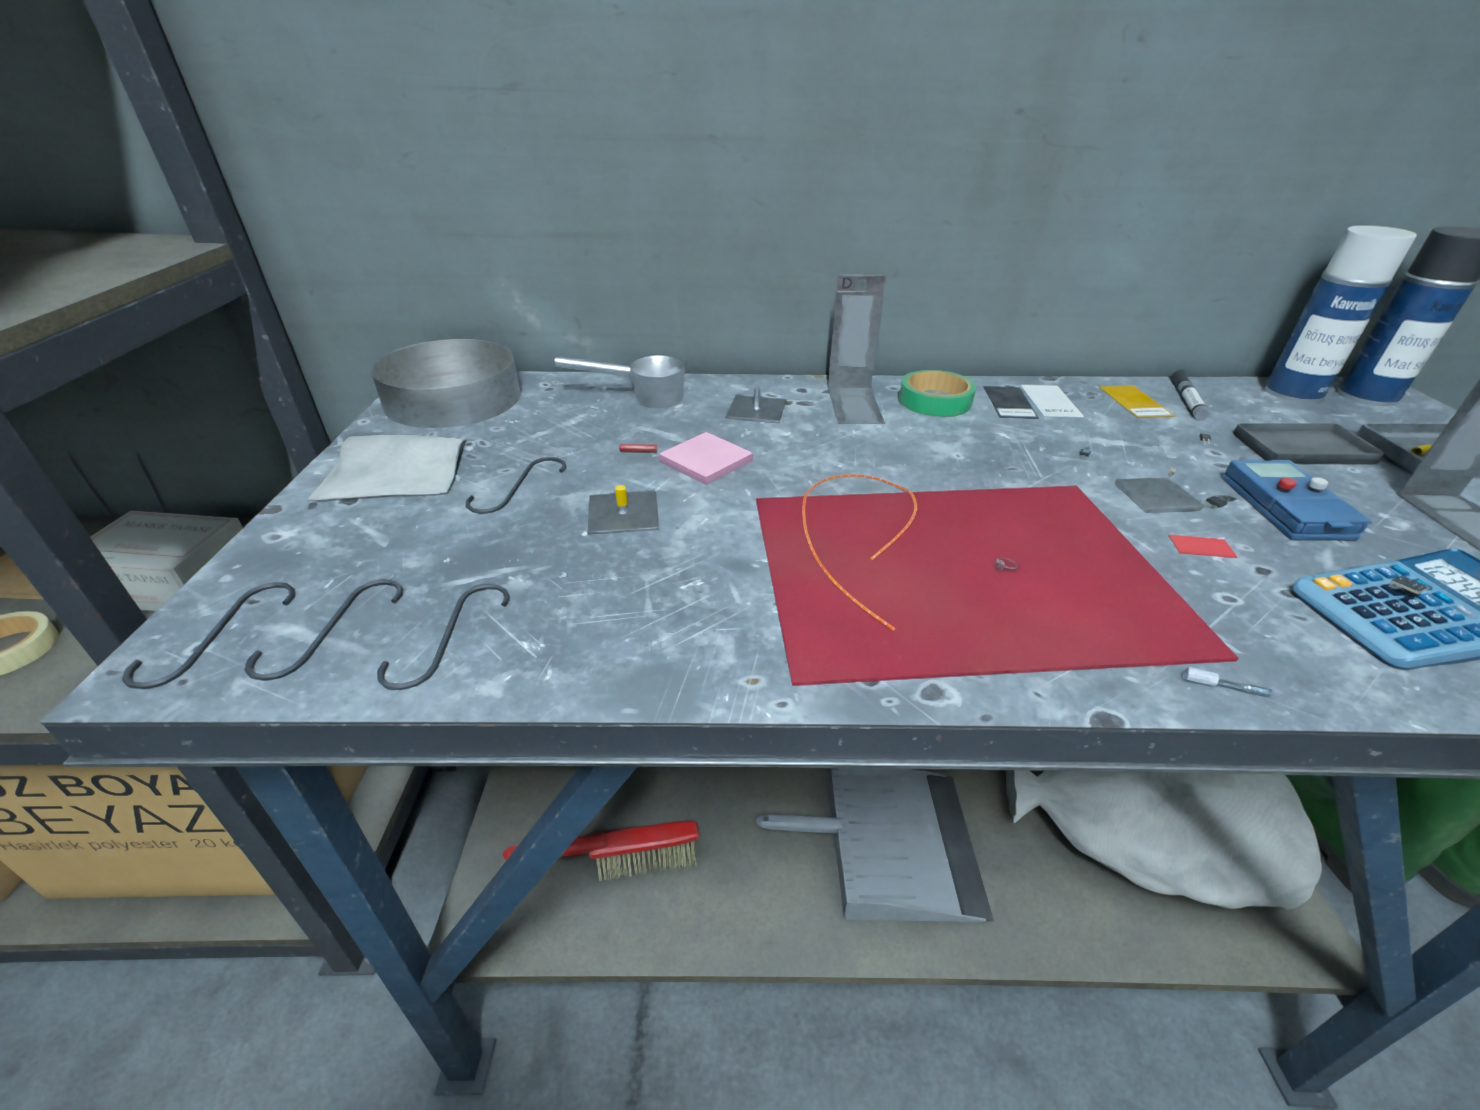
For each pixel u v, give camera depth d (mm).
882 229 893
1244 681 526
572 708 497
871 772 1188
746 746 503
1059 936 989
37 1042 1103
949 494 729
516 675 522
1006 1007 1143
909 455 807
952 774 1202
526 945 971
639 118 821
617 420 872
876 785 1178
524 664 531
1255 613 589
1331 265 862
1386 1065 1095
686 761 509
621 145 838
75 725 488
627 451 801
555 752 507
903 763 510
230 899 1153
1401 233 824
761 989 1158
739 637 558
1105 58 789
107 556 932
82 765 507
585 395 932
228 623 566
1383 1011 914
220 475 1113
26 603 977
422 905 1264
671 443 825
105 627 702
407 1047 1091
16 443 617
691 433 846
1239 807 996
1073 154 844
